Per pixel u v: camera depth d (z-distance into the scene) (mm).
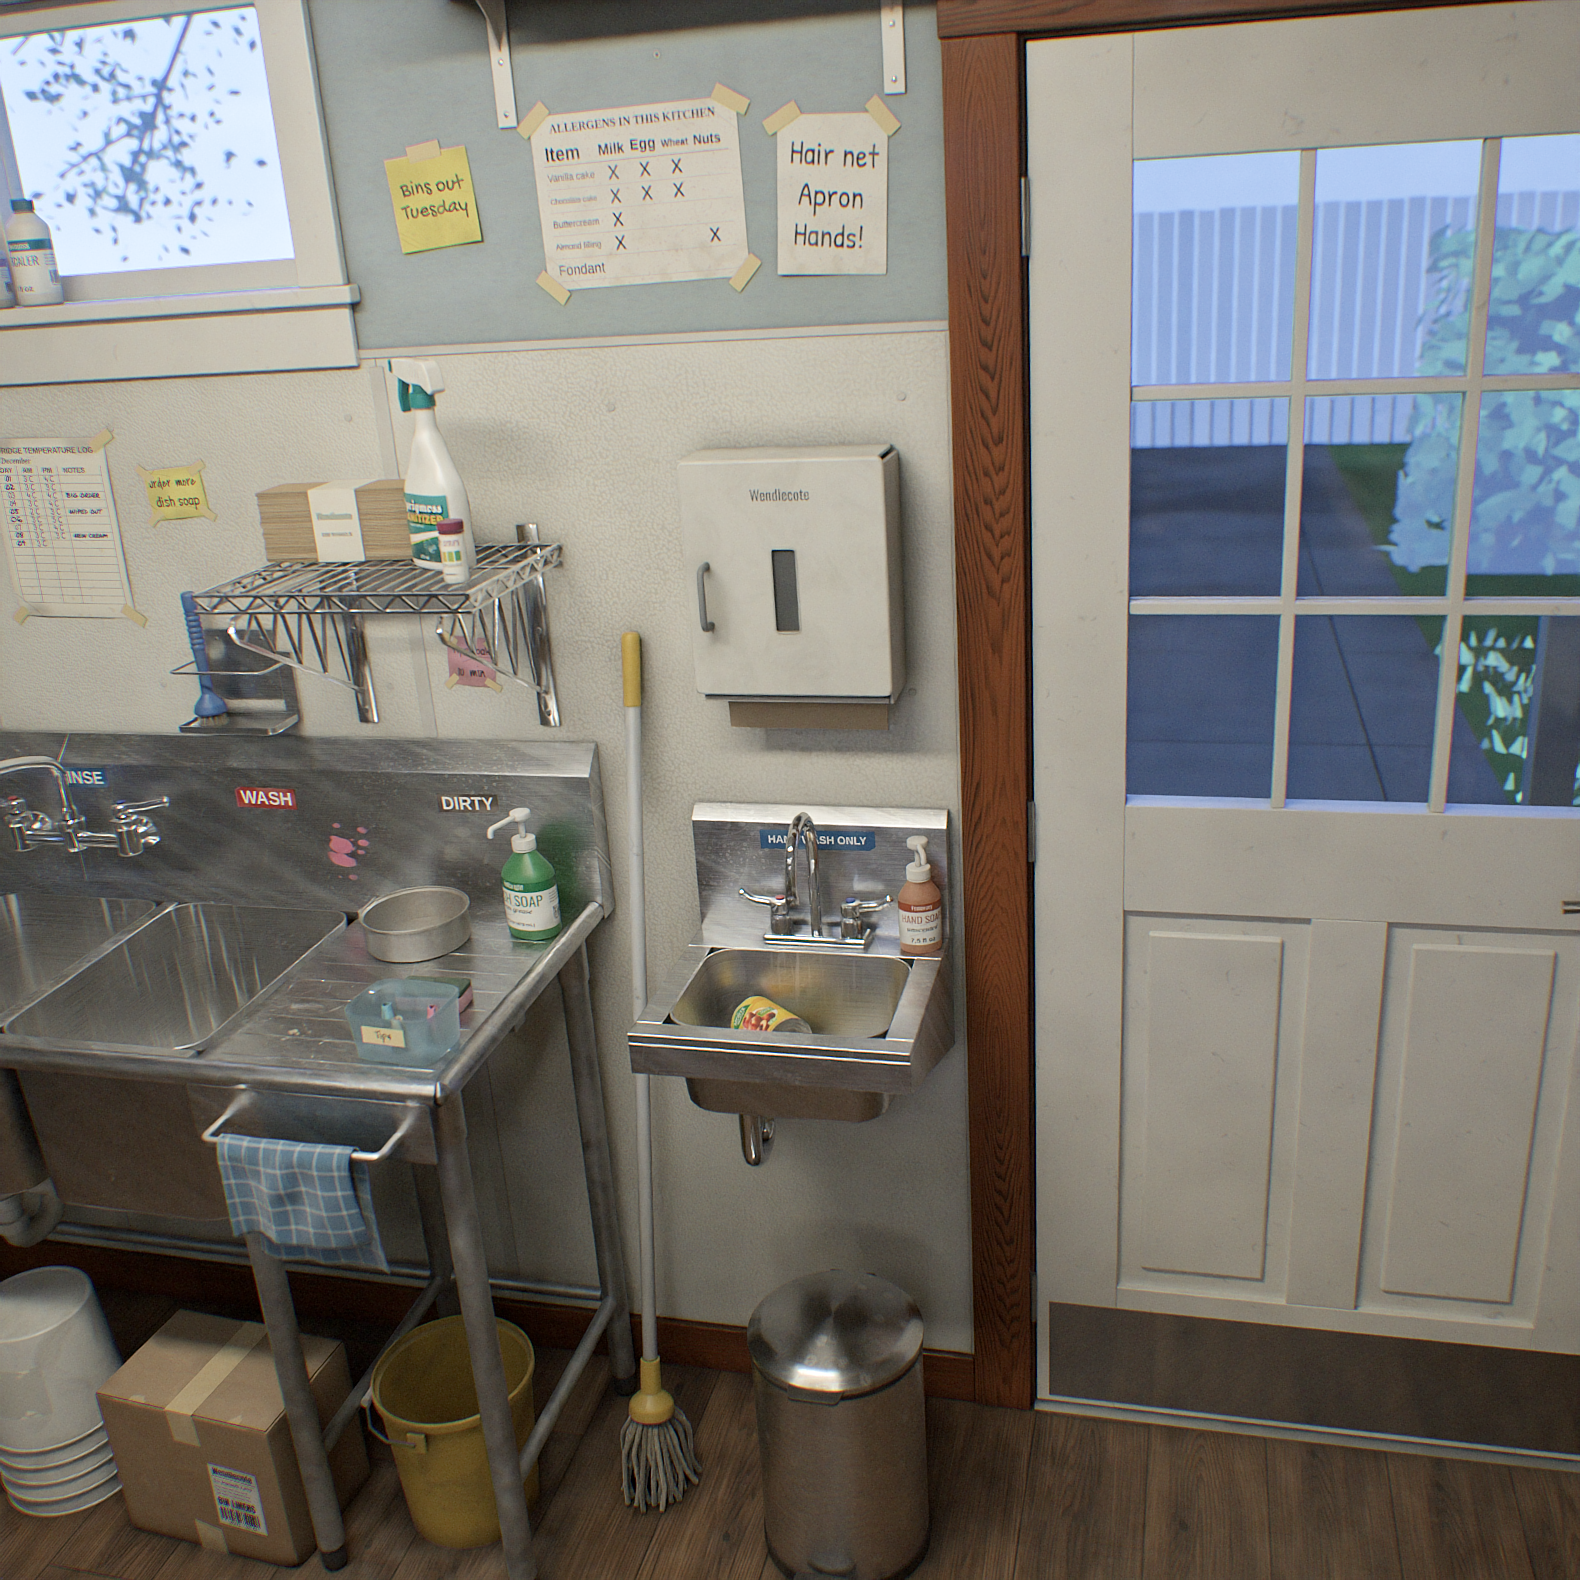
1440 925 2069
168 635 2380
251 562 2298
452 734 2319
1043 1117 2311
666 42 1895
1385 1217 2245
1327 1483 2306
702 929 2284
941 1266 2448
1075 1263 2390
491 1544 2299
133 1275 2901
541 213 2008
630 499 2117
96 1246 2914
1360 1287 2297
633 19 1895
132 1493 2333
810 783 2203
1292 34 1730
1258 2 1707
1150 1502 2296
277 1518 2240
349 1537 2326
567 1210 2595
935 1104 2343
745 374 2016
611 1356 2550
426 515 1979
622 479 2109
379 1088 1846
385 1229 2713
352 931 2313
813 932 2211
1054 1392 2488
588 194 1983
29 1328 2325
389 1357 2343
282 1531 2247
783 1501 2157
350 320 2113
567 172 1980
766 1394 2108
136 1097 2020
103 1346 2412
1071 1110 2295
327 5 1979
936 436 1985
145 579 2354
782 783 2214
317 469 2216
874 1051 1920
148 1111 2024
